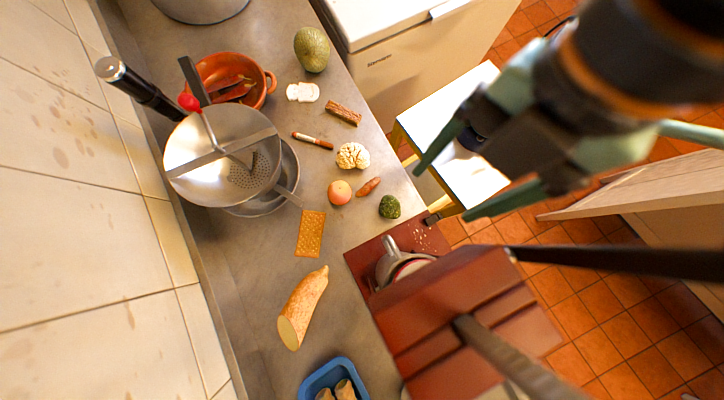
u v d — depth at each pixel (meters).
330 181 0.573
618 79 0.083
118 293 0.308
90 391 0.247
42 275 0.255
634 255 0.119
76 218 0.307
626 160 0.107
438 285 0.176
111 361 0.271
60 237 0.283
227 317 0.445
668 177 1.033
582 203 1.234
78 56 0.454
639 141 0.106
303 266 0.528
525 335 0.170
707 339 1.334
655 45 0.074
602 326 1.333
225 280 0.491
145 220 0.399
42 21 0.426
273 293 0.514
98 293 0.289
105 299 0.293
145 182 0.440
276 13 0.678
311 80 0.634
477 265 0.180
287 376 0.481
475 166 0.684
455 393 0.162
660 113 0.090
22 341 0.225
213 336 0.416
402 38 0.806
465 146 0.687
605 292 1.371
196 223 0.491
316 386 0.474
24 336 0.227
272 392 0.470
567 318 1.337
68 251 0.283
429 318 0.171
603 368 1.290
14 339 0.222
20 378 0.216
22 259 0.248
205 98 0.420
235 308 0.479
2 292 0.228
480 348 0.140
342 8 0.724
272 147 0.482
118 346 0.283
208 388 0.363
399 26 0.748
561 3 1.813
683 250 0.104
